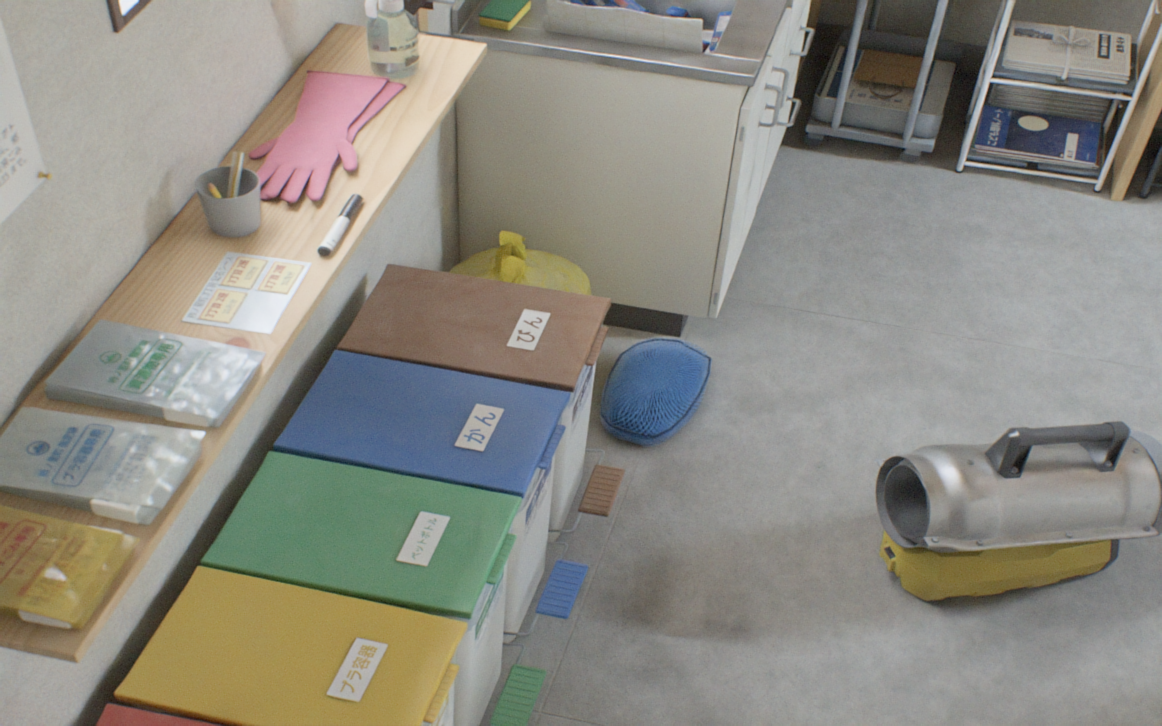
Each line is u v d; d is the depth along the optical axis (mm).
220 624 2305
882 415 3441
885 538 3053
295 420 2620
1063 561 3004
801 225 3938
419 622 2316
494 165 3326
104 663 2252
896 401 3475
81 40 1745
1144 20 4211
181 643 2279
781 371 3537
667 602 3043
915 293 3752
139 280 1989
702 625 3004
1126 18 4219
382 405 2651
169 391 1807
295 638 2290
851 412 3445
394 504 2487
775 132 3779
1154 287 3792
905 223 3955
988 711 2876
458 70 2370
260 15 2188
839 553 3145
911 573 2999
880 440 3384
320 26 2412
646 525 3187
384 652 2275
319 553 2409
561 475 2950
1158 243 3920
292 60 2340
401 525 2455
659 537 3165
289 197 2099
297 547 2417
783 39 3345
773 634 2992
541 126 3211
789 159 4149
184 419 1796
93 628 1588
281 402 2684
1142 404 3488
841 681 2916
